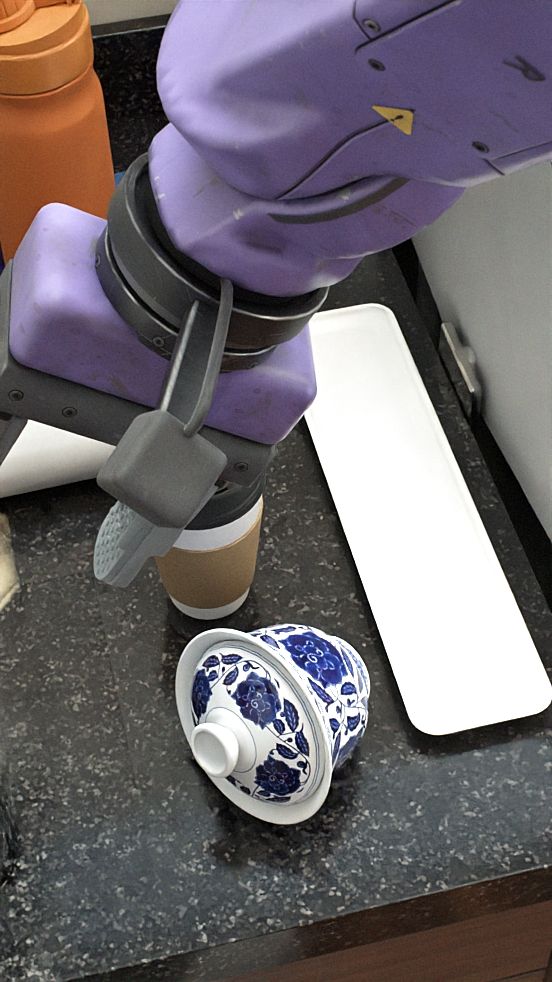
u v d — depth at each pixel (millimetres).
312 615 816
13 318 457
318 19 340
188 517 396
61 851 731
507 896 735
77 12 797
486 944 854
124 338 449
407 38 319
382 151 377
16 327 451
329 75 353
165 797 748
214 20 405
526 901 745
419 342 947
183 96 399
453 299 925
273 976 817
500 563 836
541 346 781
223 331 407
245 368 460
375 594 811
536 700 768
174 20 413
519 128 331
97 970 693
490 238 829
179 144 437
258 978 814
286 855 727
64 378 462
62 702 784
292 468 883
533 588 824
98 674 795
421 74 330
